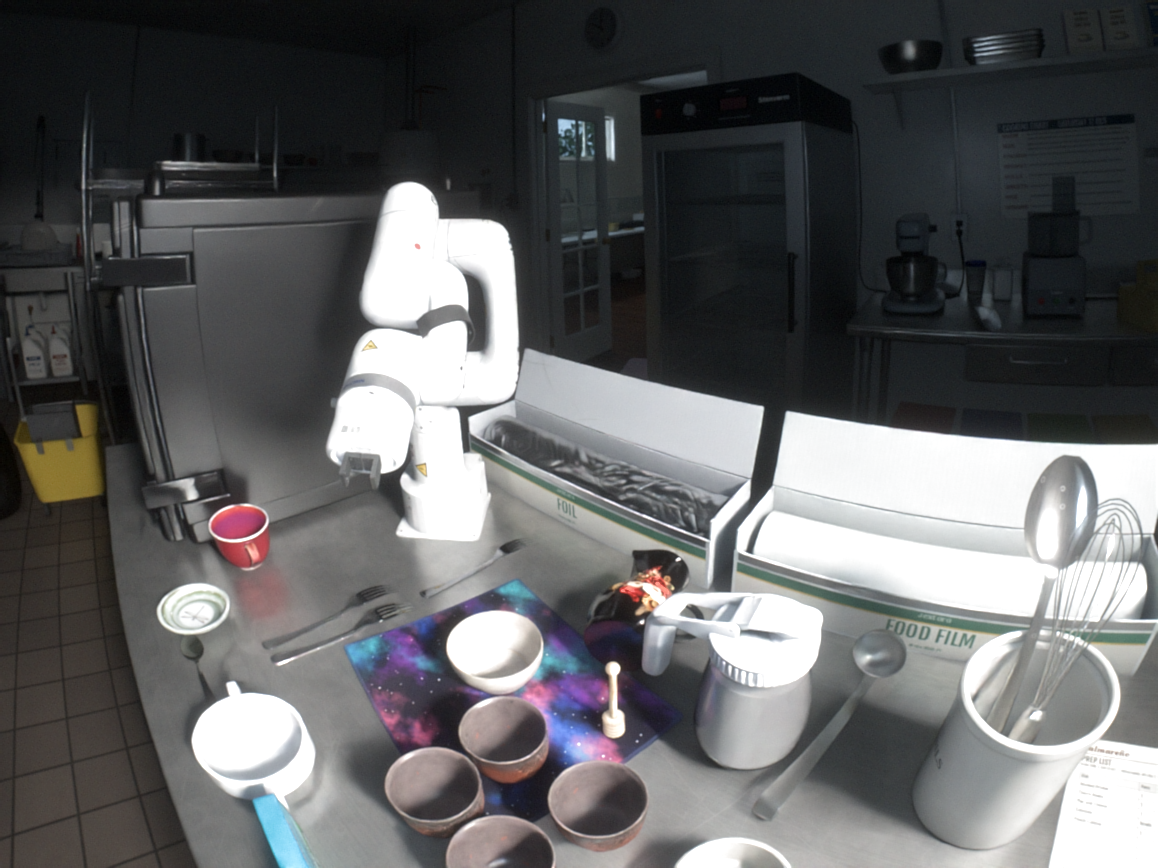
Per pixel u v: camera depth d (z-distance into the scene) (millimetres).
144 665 259
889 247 2076
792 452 588
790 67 2408
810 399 1576
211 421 545
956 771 149
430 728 294
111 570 1004
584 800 219
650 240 1930
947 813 133
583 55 3294
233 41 3881
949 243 1905
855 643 355
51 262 2233
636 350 4068
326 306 704
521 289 3627
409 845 162
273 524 589
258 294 626
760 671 251
